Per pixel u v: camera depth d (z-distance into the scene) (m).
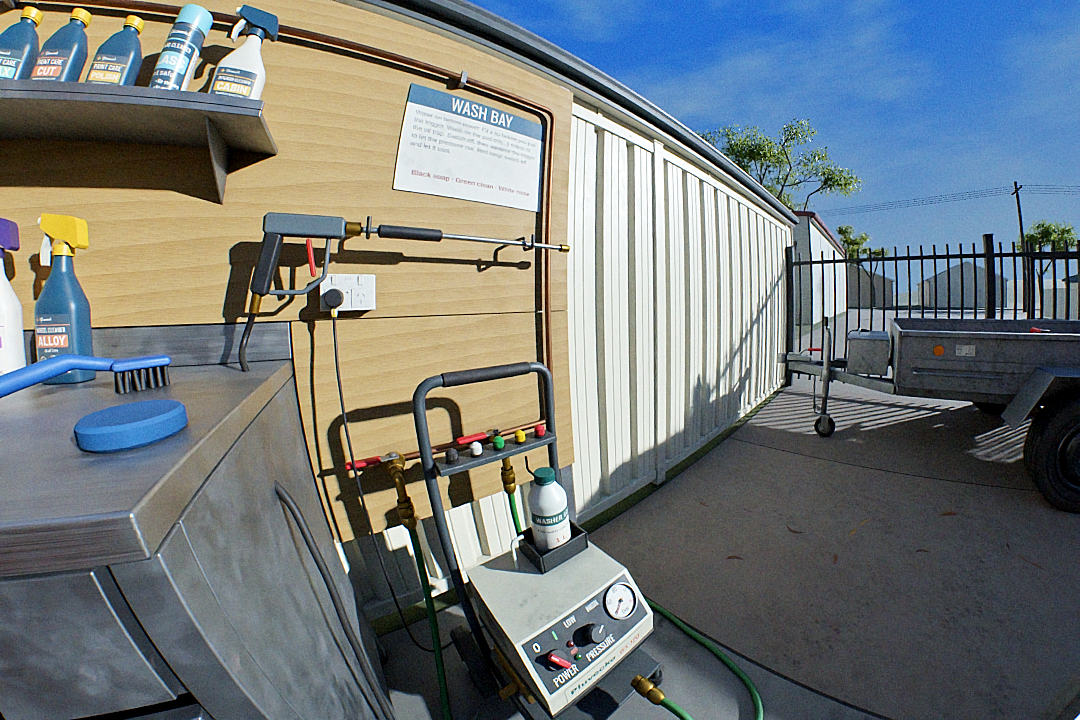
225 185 0.322
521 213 0.864
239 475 0.168
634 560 0.975
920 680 0.348
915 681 0.351
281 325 0.427
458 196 0.717
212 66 0.247
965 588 0.548
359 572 0.549
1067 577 0.374
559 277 0.971
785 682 0.460
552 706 0.296
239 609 0.091
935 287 2.245
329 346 0.502
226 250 0.337
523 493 0.986
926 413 2.002
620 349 1.326
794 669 0.491
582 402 1.169
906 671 0.386
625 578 0.523
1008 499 0.840
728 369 2.119
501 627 0.372
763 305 2.648
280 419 0.328
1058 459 0.677
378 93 0.535
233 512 0.138
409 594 0.613
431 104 0.635
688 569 0.920
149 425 0.088
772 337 2.872
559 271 0.971
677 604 0.766
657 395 1.497
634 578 0.885
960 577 0.596
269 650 0.097
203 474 0.113
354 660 0.254
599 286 1.257
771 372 2.879
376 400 0.573
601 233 1.251
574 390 1.142
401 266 0.623
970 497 0.955
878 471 1.377
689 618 0.709
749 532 1.093
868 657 0.464
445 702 0.369
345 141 0.499
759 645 0.586
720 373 2.028
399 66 0.559
